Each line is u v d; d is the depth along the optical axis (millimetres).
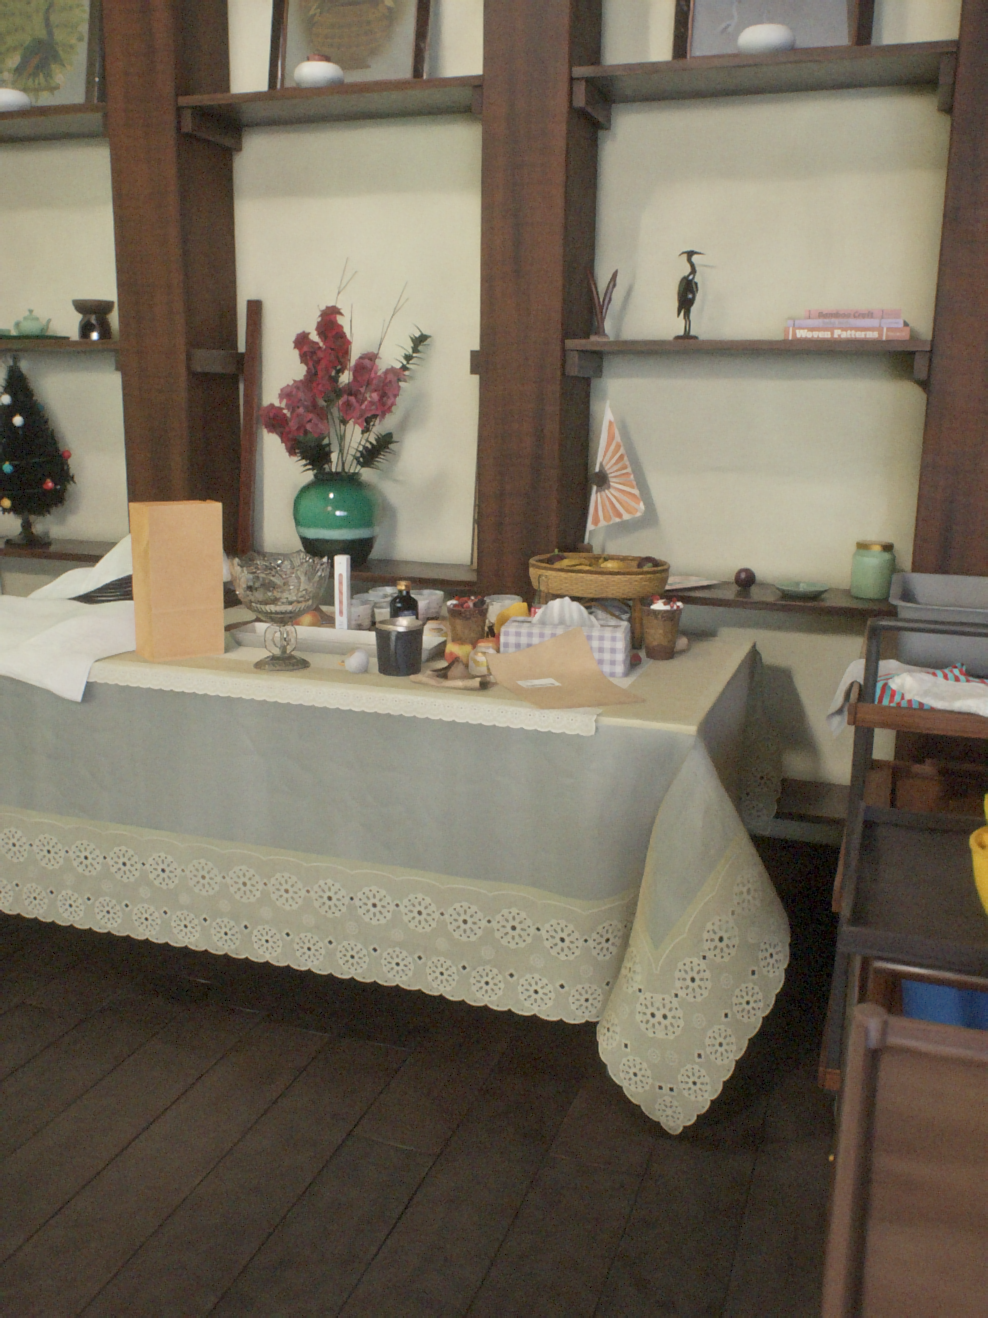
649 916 2098
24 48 3382
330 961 2380
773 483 3012
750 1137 2129
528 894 2208
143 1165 2028
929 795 2481
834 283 2871
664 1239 1868
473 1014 2537
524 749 2151
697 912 2035
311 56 3096
